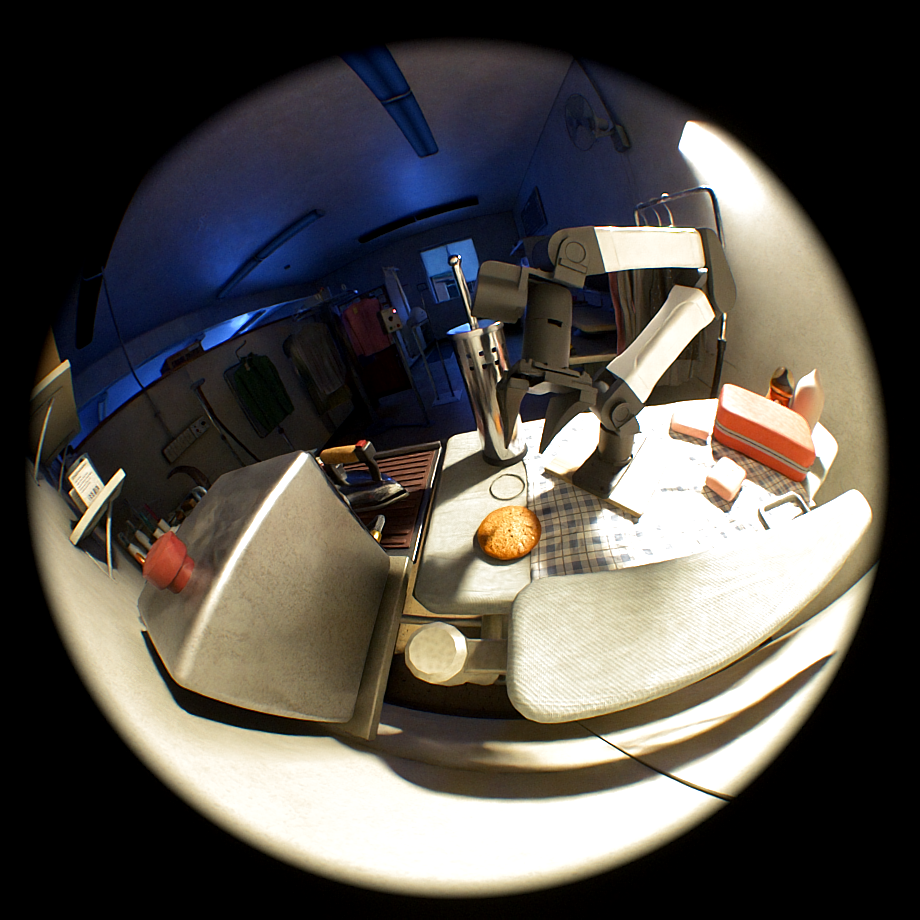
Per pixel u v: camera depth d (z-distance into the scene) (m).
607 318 1.212
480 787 0.107
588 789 0.073
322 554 0.232
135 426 0.769
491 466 0.493
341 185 1.481
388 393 3.625
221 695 0.078
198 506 0.228
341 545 0.264
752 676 0.149
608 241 0.173
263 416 1.762
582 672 0.106
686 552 0.239
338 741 0.173
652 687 0.080
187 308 1.954
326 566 0.234
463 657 0.159
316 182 1.223
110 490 0.164
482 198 2.993
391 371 3.410
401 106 0.487
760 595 0.077
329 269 4.781
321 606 0.211
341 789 0.068
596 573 0.155
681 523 0.272
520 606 0.154
